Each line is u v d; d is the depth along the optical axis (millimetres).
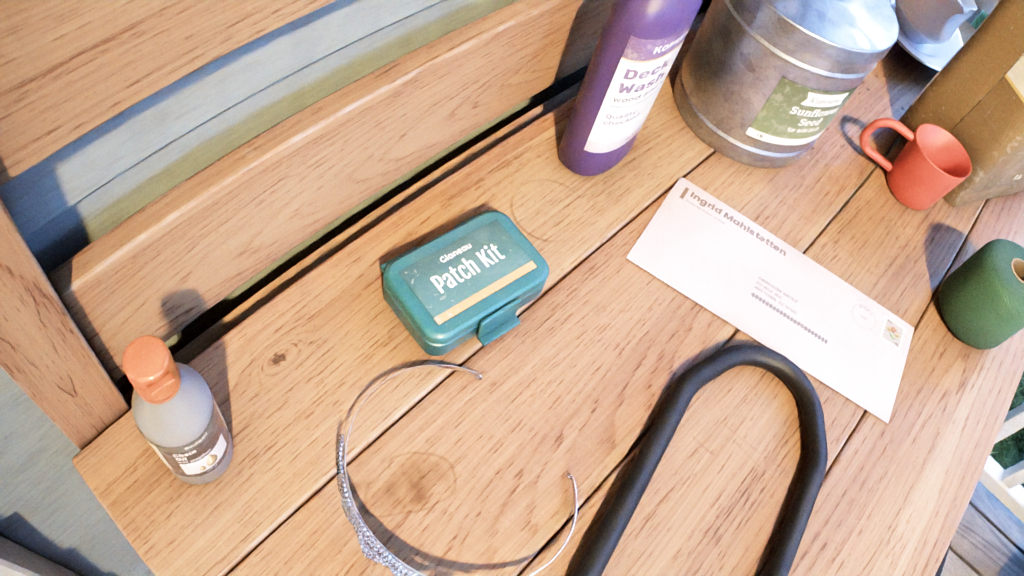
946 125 707
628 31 461
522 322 499
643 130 631
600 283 537
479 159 556
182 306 394
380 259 486
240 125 396
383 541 397
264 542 371
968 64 668
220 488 376
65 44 213
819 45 529
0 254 228
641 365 514
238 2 277
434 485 424
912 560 507
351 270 474
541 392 479
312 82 427
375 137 454
